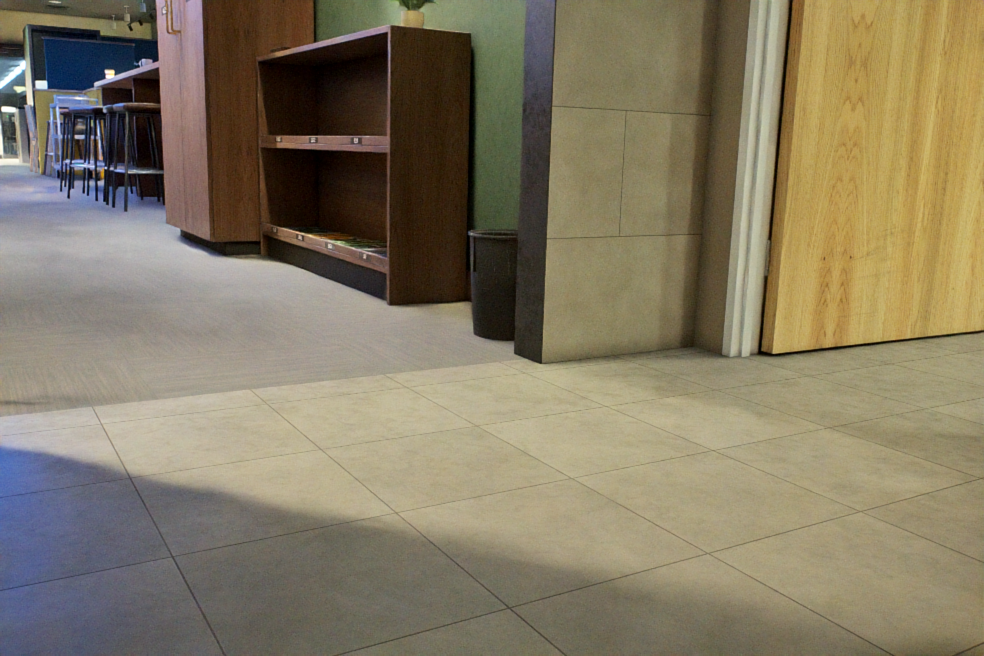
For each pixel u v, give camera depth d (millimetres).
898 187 2414
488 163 2850
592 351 2227
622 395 1896
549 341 2154
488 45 2795
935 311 2591
